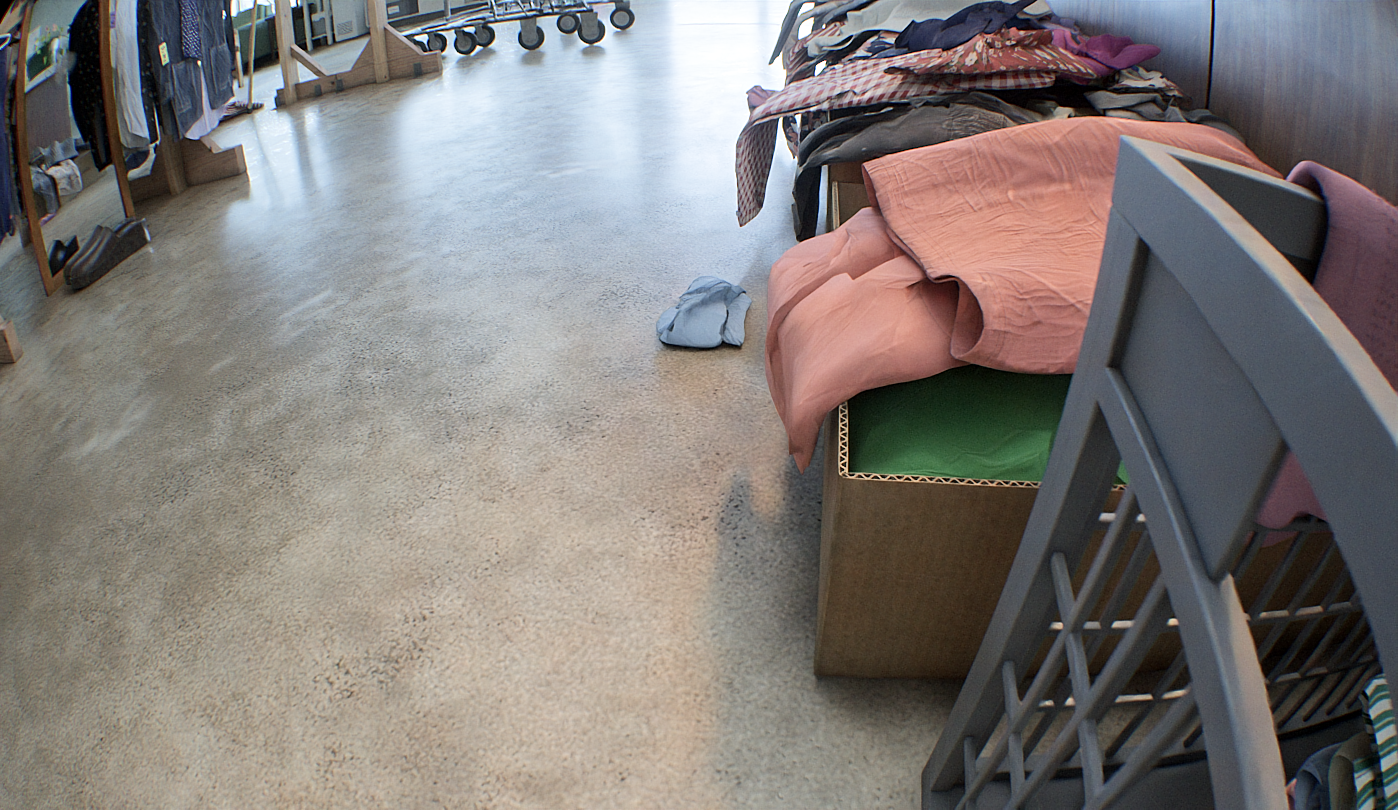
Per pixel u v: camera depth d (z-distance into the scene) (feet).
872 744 1.325
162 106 4.341
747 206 3.076
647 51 8.009
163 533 1.795
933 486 1.111
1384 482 0.203
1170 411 0.489
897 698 1.407
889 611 1.306
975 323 1.227
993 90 2.489
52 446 2.183
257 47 19.377
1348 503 0.235
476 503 1.915
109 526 1.804
